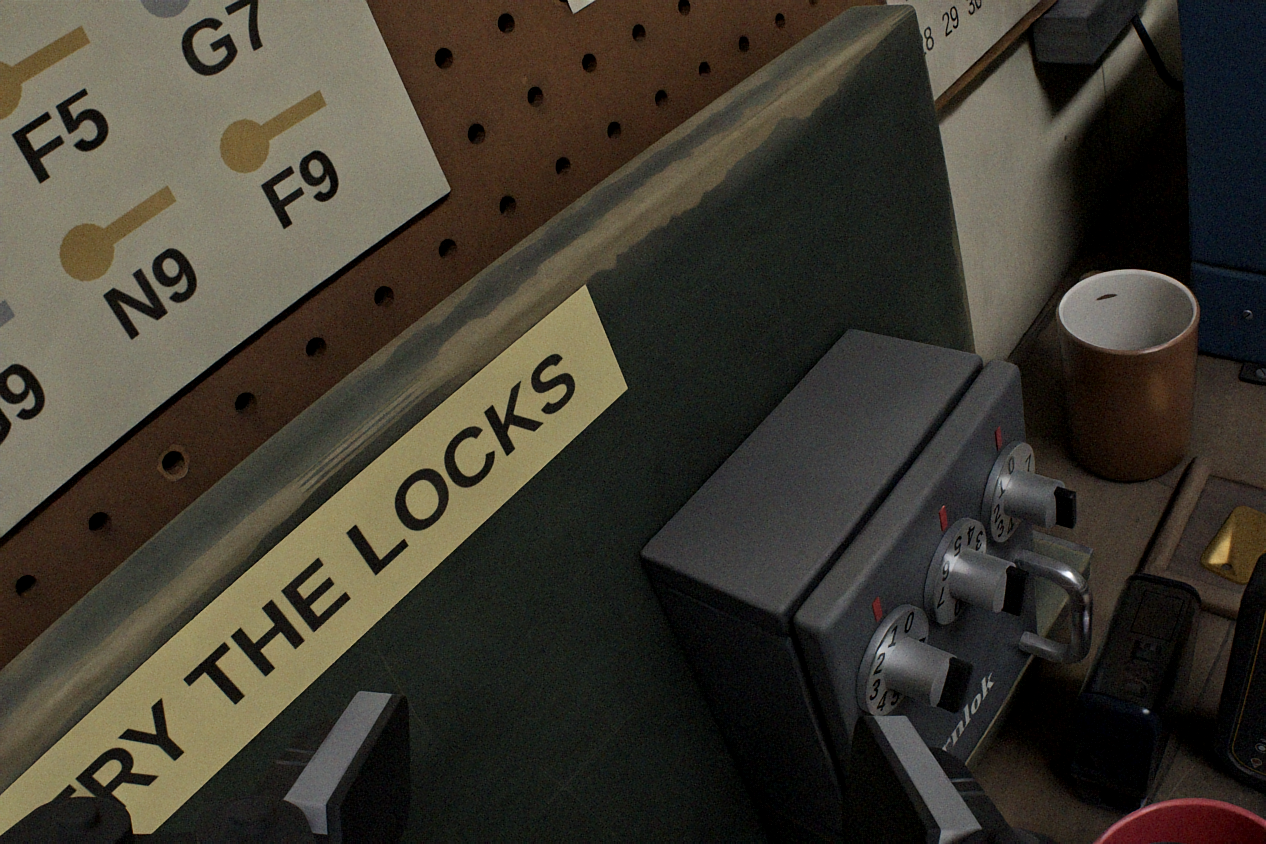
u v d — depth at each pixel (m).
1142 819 0.275
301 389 0.260
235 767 0.206
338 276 0.260
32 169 0.192
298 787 0.103
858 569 0.255
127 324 0.217
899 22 0.330
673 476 0.294
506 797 0.273
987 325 0.604
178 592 0.190
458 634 0.247
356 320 0.267
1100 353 0.459
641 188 0.271
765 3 0.358
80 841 0.082
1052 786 0.387
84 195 0.203
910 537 0.266
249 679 0.205
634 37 0.322
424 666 0.241
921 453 0.282
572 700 0.284
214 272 0.231
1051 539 0.492
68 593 0.221
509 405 0.242
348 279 0.263
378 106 0.253
